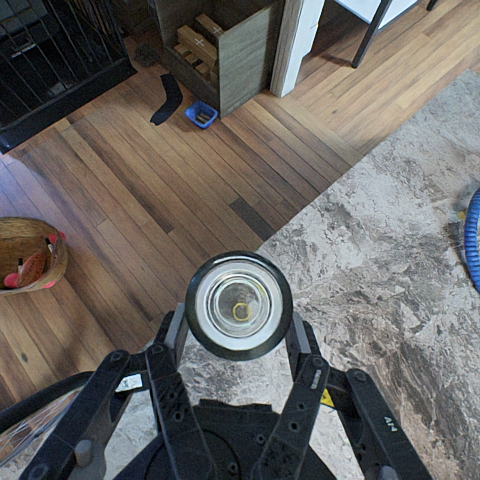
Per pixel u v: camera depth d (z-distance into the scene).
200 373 0.336
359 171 0.429
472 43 1.762
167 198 1.392
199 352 0.344
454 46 1.752
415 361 0.343
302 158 1.475
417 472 0.093
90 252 1.299
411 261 0.384
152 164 1.454
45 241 1.304
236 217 1.362
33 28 1.422
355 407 0.127
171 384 0.113
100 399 0.111
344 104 1.595
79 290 1.242
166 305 1.224
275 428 0.099
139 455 0.095
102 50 1.707
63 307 1.217
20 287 1.132
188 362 0.340
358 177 0.426
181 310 0.167
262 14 1.175
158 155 1.473
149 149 1.484
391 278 0.376
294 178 1.436
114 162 1.456
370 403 0.115
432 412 0.325
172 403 0.106
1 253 1.285
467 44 1.759
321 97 1.610
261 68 1.452
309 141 1.511
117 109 1.568
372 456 0.105
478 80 0.491
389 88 1.637
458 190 0.420
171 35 1.472
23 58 1.679
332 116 1.567
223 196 1.399
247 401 0.327
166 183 1.419
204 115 1.531
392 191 0.418
